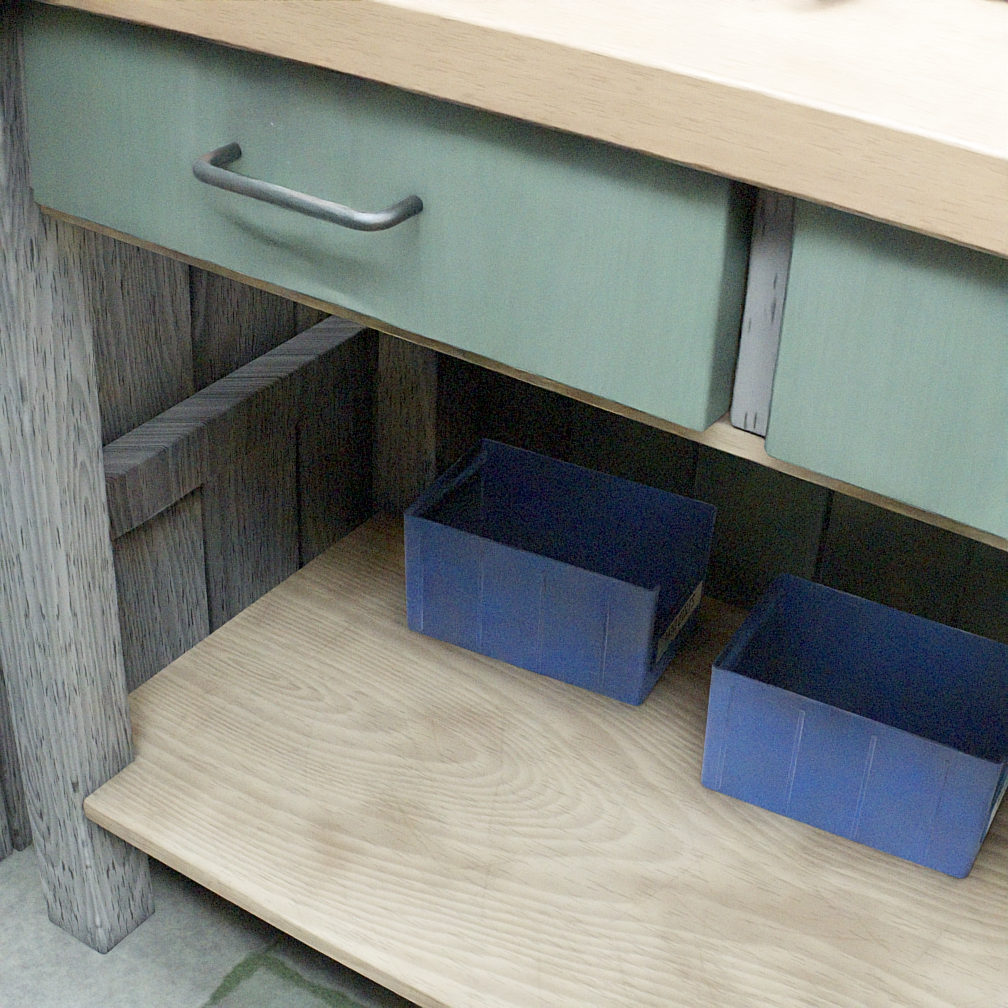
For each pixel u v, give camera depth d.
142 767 1.319
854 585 1.539
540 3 0.772
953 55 0.754
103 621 1.239
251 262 0.911
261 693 1.414
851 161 0.681
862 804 1.287
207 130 0.888
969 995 1.176
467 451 1.540
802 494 1.527
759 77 0.699
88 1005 1.318
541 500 1.564
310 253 0.885
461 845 1.277
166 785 1.304
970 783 1.232
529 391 1.641
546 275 0.812
